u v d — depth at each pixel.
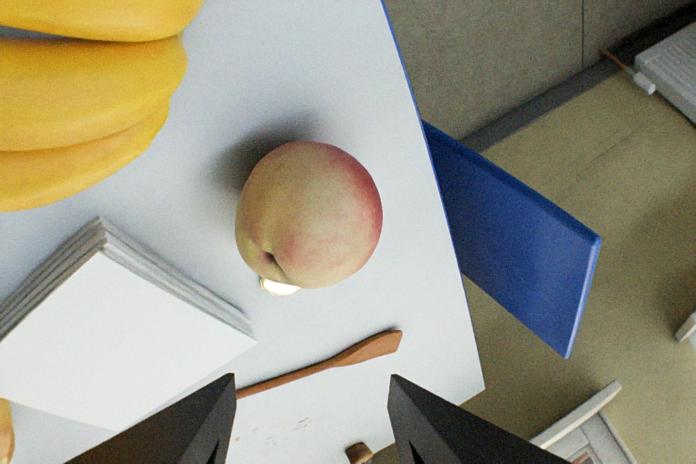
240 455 0.644
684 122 1.326
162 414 0.088
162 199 0.275
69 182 0.157
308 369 0.508
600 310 1.161
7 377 0.275
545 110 1.507
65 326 0.269
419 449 0.095
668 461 0.912
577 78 1.533
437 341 0.623
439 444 0.085
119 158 0.168
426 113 1.397
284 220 0.241
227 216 0.308
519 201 0.441
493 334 1.227
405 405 0.105
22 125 0.116
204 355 0.358
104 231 0.253
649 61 1.363
